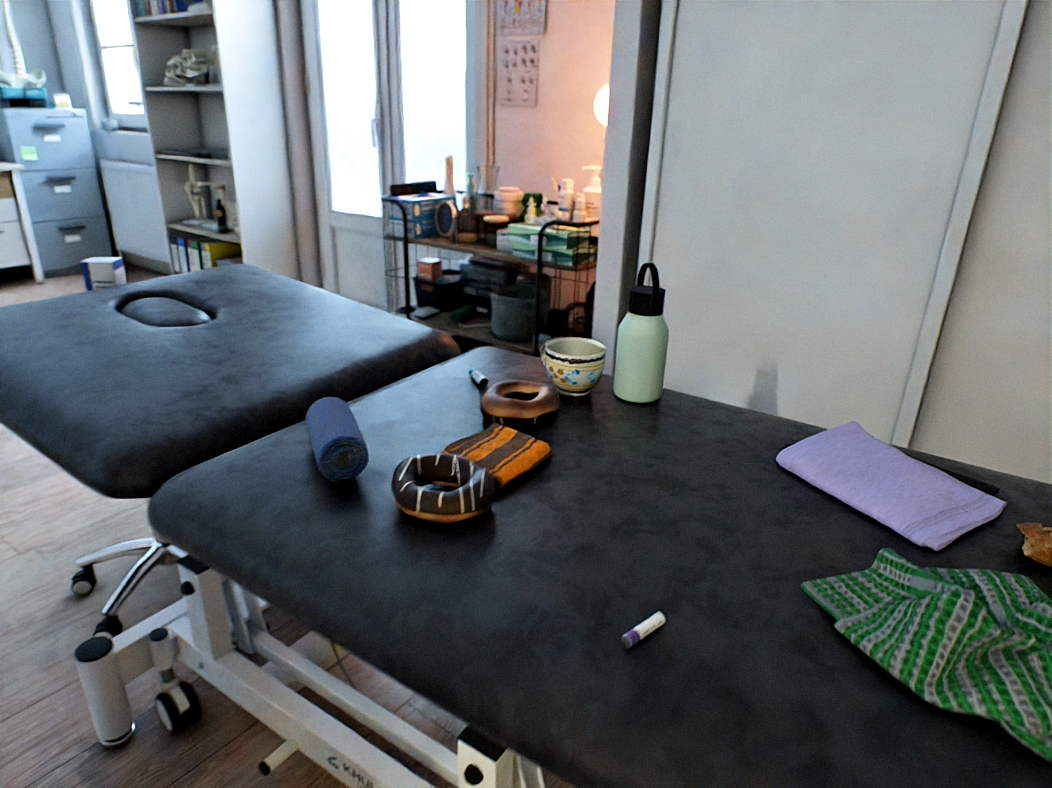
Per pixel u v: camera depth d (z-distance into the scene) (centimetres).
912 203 148.4
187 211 396.7
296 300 134.4
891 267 154.5
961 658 50.6
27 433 89.3
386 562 63.4
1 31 450.5
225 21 311.1
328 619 60.8
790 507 73.6
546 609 57.7
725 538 67.8
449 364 112.9
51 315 115.2
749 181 167.9
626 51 174.1
